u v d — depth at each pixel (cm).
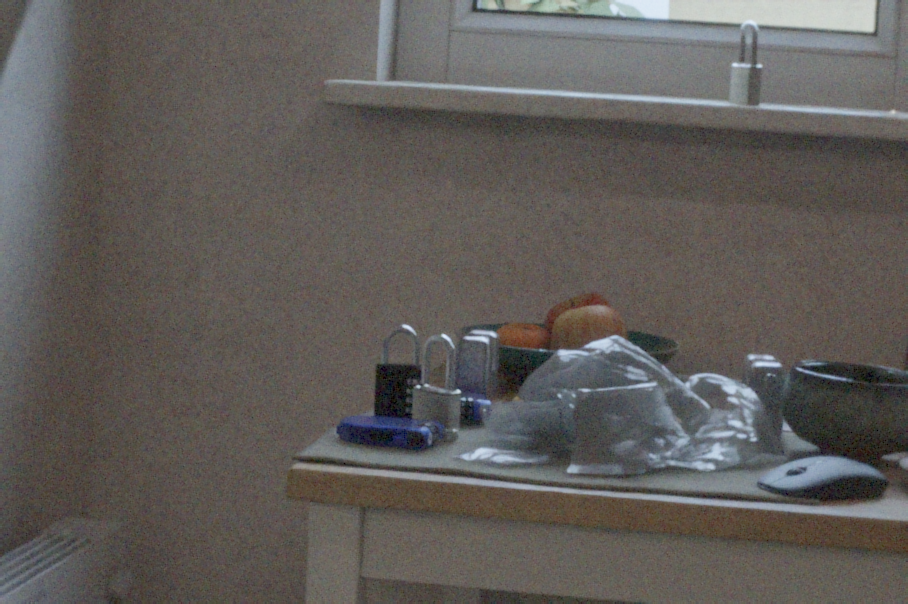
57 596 214.0
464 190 240.6
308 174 243.3
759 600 169.9
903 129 224.5
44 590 210.2
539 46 246.7
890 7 240.2
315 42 241.6
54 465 238.8
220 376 247.4
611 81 245.8
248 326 246.2
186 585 250.7
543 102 230.2
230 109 243.9
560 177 238.8
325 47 241.5
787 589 169.4
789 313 236.3
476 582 173.4
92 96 241.9
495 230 240.6
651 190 237.3
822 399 183.3
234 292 246.1
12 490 226.9
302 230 244.0
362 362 244.5
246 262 245.5
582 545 171.7
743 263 236.6
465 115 239.7
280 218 244.3
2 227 218.9
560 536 171.9
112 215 247.4
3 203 218.7
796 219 235.2
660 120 228.5
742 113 227.0
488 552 172.9
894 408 182.4
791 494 169.4
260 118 243.5
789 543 166.7
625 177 237.7
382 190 242.1
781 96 242.9
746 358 200.4
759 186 235.4
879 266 234.2
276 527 248.2
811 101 242.4
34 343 230.2
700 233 237.0
